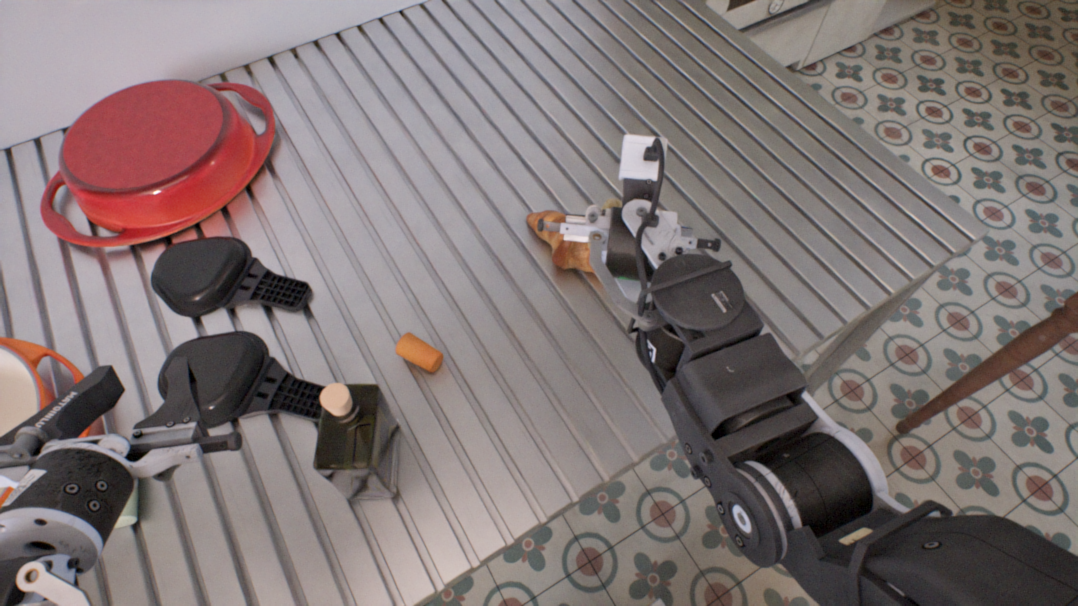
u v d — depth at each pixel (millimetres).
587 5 1058
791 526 328
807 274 765
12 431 392
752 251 783
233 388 663
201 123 813
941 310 1621
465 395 681
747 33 1724
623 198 501
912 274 765
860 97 2057
